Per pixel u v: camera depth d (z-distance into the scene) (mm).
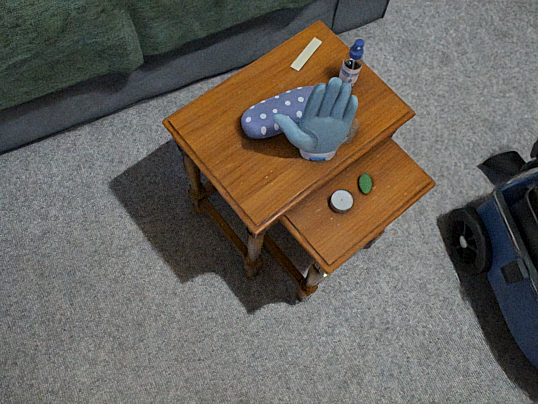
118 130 1391
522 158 1314
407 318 1239
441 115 1455
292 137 809
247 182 867
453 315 1246
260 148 891
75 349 1178
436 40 1552
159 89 1394
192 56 1338
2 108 1122
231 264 1268
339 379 1180
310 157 873
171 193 1330
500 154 1325
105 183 1332
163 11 1072
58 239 1271
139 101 1409
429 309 1249
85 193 1319
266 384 1169
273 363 1186
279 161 884
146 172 1349
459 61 1527
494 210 1105
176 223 1301
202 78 1442
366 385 1178
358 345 1210
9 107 1129
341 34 1544
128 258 1262
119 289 1233
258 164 880
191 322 1212
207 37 1295
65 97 1260
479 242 1155
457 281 1278
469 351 1217
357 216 888
